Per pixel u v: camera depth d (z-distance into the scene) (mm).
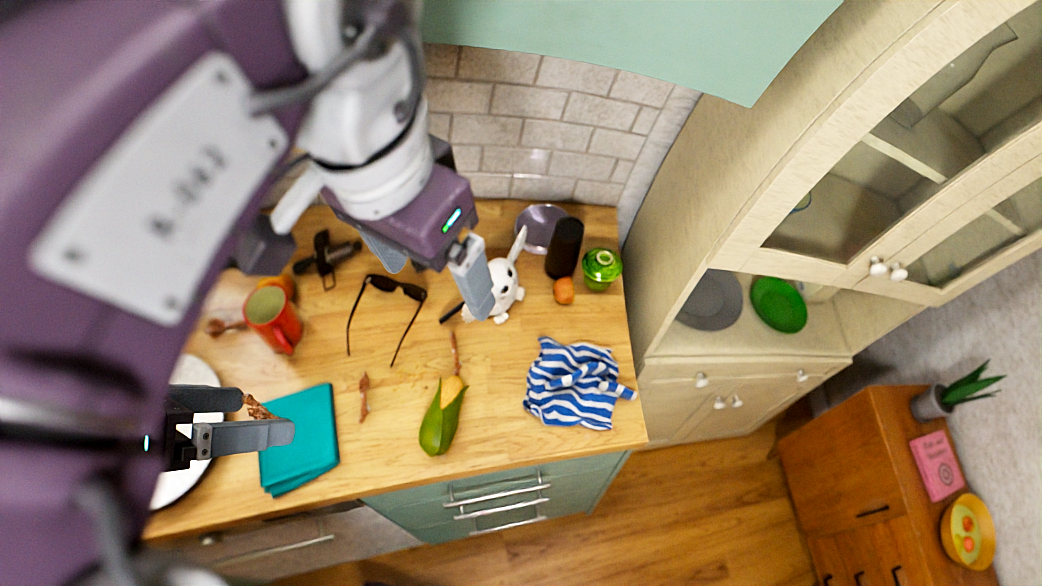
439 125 349
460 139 405
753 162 521
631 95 543
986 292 1551
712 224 612
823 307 1349
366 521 478
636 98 555
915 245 791
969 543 1515
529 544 1179
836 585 1764
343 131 53
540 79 405
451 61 264
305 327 278
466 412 521
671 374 1007
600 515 1400
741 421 1672
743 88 386
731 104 544
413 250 139
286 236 58
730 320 1049
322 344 308
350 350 353
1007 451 1614
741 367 1120
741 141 535
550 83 425
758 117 502
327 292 309
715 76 354
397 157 88
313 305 288
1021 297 1465
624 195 792
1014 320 1501
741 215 557
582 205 744
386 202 102
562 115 505
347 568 655
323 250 283
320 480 297
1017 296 1475
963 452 1744
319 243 274
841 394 2149
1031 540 1603
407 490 478
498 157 499
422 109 89
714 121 582
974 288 1581
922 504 1491
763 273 722
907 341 1832
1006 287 1495
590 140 596
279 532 284
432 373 478
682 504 1657
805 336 1256
